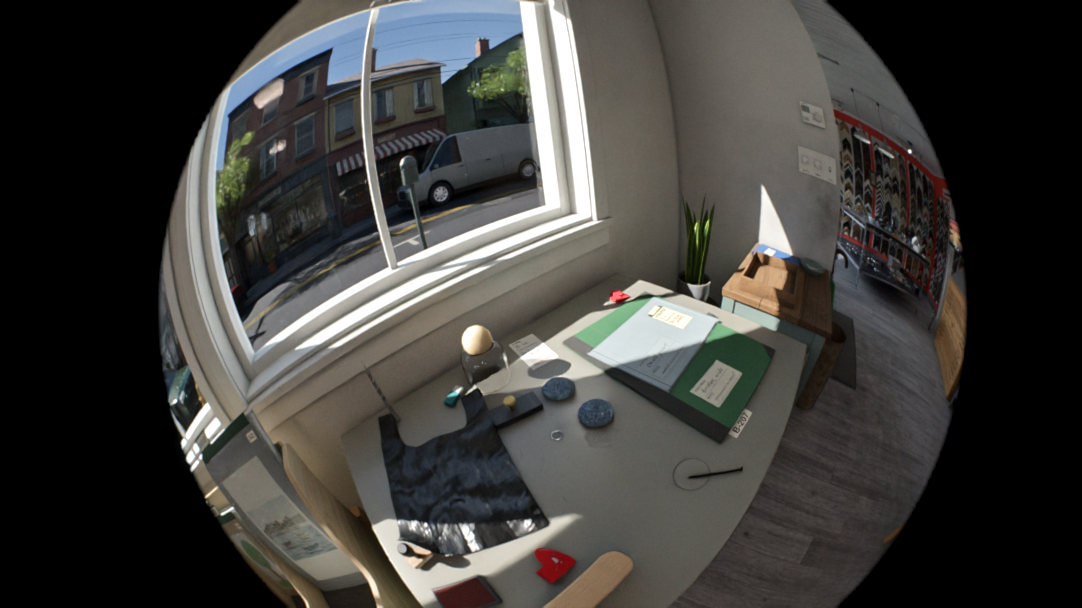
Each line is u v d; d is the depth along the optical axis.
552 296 0.943
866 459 0.595
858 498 0.435
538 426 0.536
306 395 0.449
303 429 0.453
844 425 0.895
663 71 0.950
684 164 1.205
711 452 0.424
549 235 0.855
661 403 0.533
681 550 0.280
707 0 0.480
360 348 0.548
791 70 0.486
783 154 0.794
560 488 0.418
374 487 0.395
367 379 0.589
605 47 0.706
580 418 0.532
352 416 0.570
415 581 0.234
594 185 0.885
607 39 0.693
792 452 0.952
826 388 1.180
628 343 0.690
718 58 0.729
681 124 1.096
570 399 0.587
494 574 0.276
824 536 0.420
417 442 0.506
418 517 0.350
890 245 2.073
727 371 0.567
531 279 0.845
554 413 0.560
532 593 0.247
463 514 0.367
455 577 0.261
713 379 0.558
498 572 0.280
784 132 0.729
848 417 0.920
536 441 0.506
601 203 0.933
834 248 0.774
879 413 0.759
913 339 0.934
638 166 1.032
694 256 1.088
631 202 1.068
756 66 0.617
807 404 1.101
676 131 1.137
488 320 0.804
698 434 0.464
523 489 0.416
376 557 0.329
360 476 0.411
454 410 0.582
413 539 0.298
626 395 0.577
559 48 0.654
